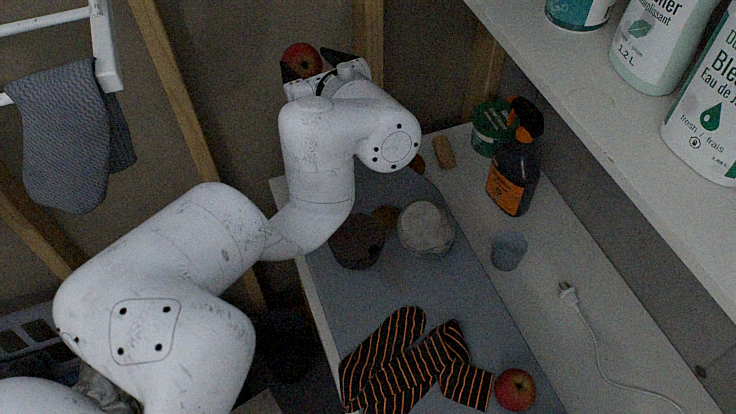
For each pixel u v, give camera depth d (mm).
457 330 884
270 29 1106
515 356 881
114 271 371
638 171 626
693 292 913
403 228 903
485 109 1261
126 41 1021
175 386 333
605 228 1096
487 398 834
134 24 1002
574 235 1147
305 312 2007
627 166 631
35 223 1193
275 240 477
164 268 386
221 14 1045
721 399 923
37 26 593
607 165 647
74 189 607
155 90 1123
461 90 1438
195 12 1024
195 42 1071
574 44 768
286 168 569
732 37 522
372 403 834
